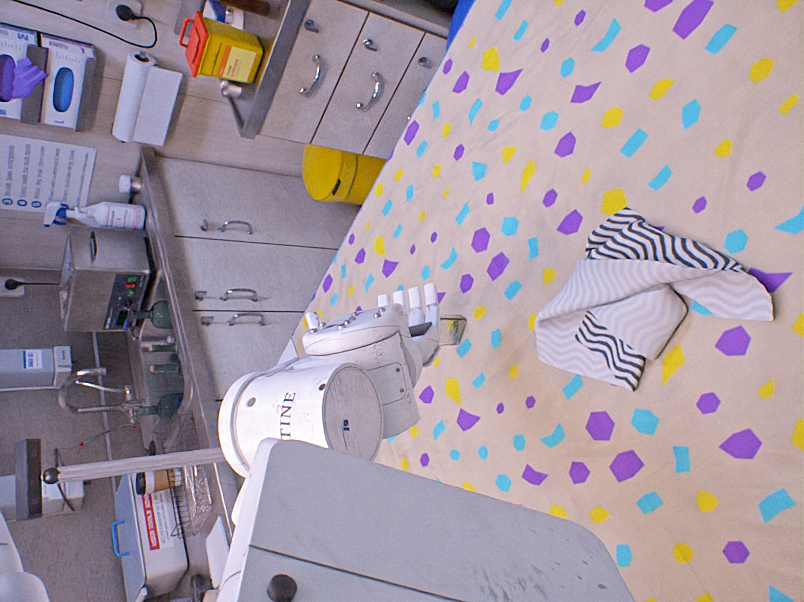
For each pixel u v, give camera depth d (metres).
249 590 0.087
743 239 0.547
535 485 0.738
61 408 1.938
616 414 0.649
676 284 0.586
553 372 0.719
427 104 0.924
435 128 0.908
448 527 0.119
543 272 0.735
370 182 2.079
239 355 1.664
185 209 1.957
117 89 1.851
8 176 1.926
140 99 1.805
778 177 0.524
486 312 0.813
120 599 1.660
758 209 0.537
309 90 1.521
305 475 0.116
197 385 1.505
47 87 1.691
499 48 0.802
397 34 1.539
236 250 1.940
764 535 0.527
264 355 1.706
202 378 1.525
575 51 0.701
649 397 0.619
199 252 1.857
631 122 0.641
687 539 0.583
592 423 0.674
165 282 1.780
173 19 1.757
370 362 0.477
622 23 0.652
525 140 0.762
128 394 1.942
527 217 0.757
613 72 0.660
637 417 0.629
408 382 0.504
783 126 0.521
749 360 0.540
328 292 1.162
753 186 0.540
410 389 0.505
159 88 1.805
